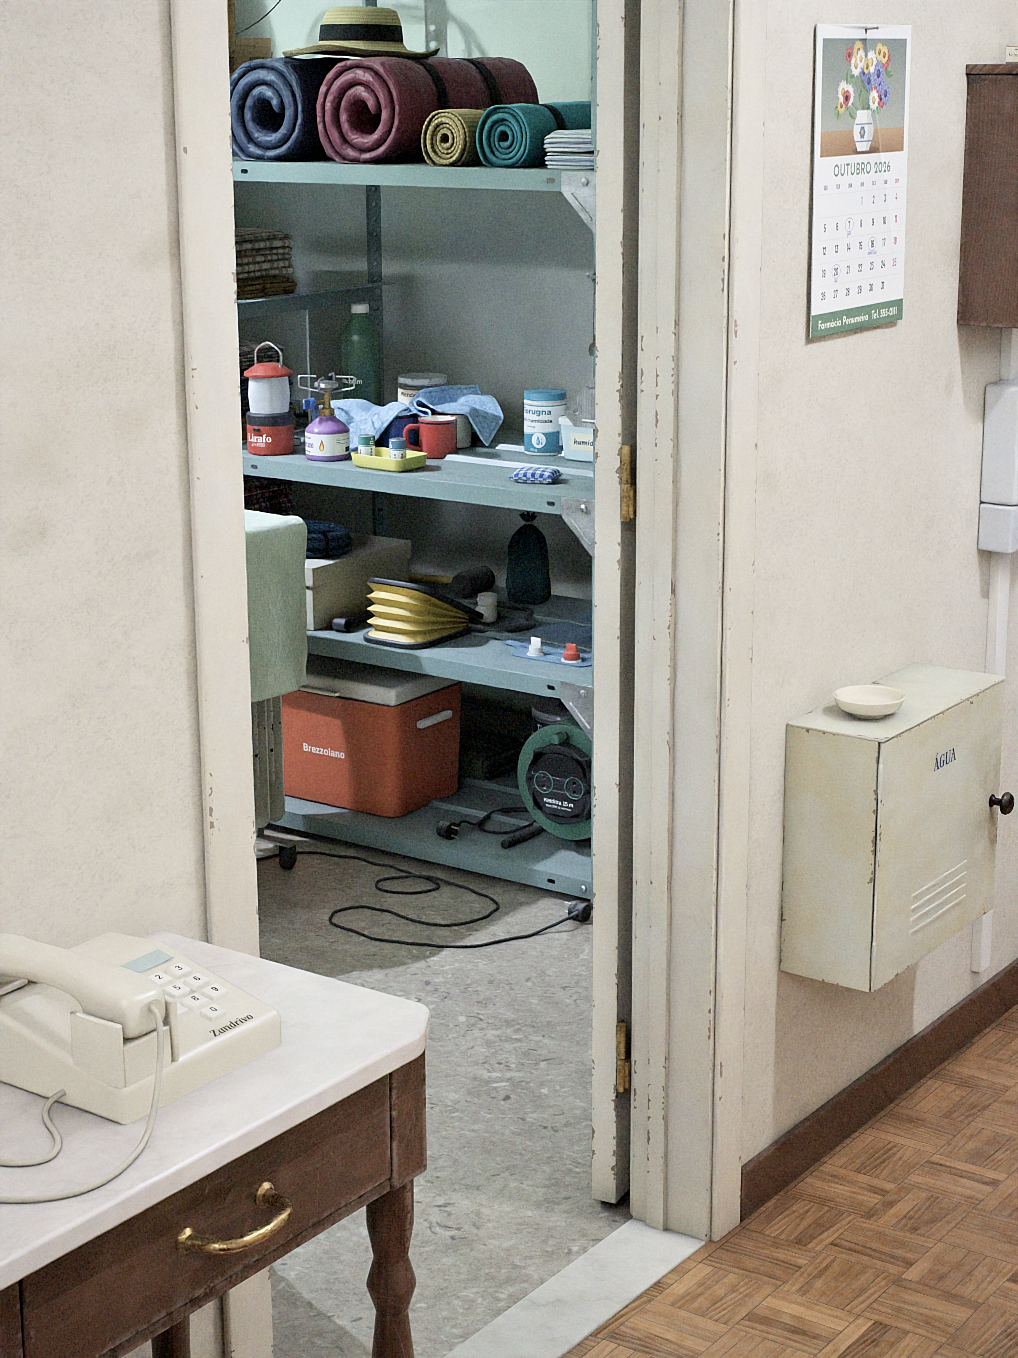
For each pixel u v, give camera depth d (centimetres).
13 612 199.6
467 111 435.3
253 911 229.9
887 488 334.6
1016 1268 315.2
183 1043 184.8
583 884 448.9
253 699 449.1
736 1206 325.6
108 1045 177.0
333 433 469.0
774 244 297.7
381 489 457.4
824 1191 336.8
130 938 199.6
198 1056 184.3
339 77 446.4
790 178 298.6
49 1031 182.9
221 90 209.5
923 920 330.7
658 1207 324.5
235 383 216.6
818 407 313.8
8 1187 168.6
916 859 325.7
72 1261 166.8
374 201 515.7
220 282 213.0
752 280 292.0
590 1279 312.2
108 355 204.4
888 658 343.0
